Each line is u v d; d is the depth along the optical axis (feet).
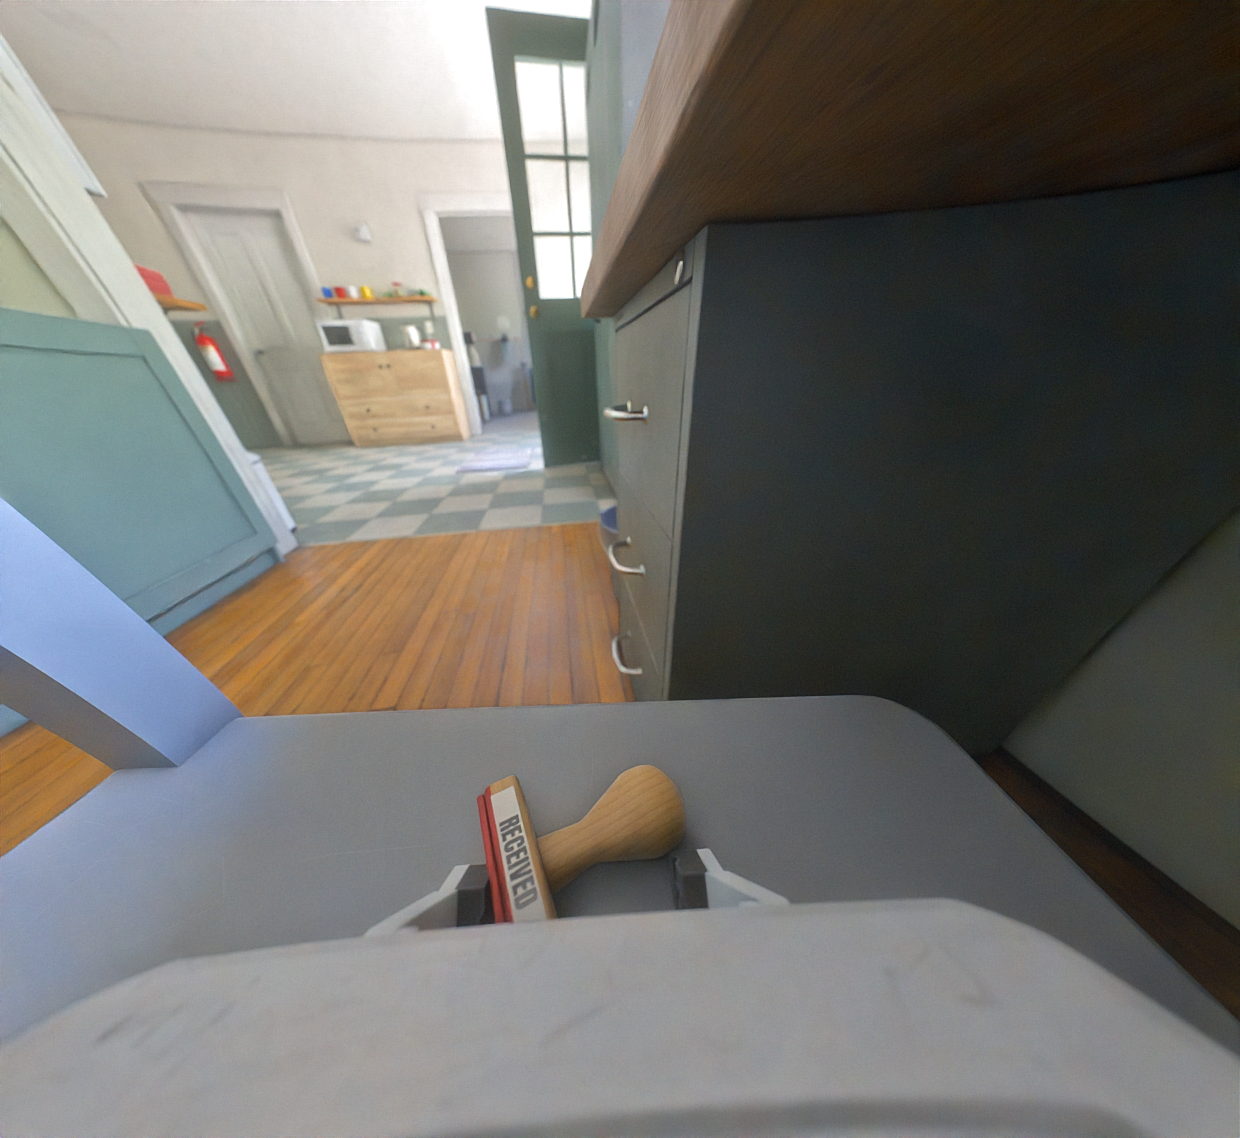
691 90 0.427
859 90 0.437
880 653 1.544
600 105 4.609
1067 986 0.216
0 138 3.062
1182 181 0.836
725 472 1.048
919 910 0.270
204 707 0.659
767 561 1.230
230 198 10.871
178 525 3.606
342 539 5.462
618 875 0.455
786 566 1.250
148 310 3.774
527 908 0.355
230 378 12.698
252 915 0.444
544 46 5.711
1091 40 0.425
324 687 2.796
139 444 3.376
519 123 6.013
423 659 3.018
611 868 0.461
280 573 4.556
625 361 1.726
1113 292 0.925
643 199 0.658
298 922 0.435
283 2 7.192
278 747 0.642
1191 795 1.546
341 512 6.625
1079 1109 0.167
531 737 0.632
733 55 0.373
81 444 3.006
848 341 0.907
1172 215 0.863
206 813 0.551
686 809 0.518
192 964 0.261
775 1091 0.166
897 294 0.868
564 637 3.179
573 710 0.678
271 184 10.848
